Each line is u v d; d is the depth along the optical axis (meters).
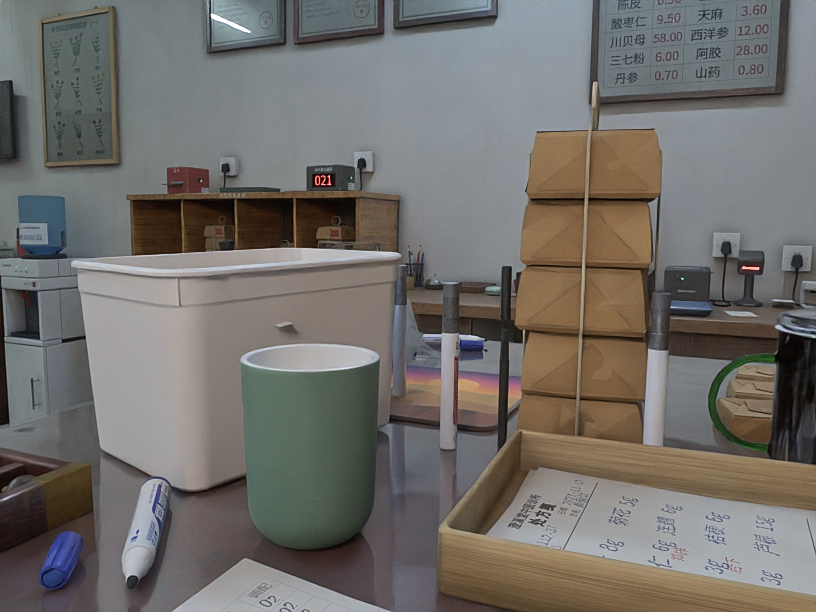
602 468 0.464
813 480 0.414
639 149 0.479
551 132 0.499
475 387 0.738
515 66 2.592
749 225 2.312
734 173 2.315
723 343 1.874
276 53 3.033
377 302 0.555
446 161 2.749
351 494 0.363
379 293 0.556
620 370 0.500
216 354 0.440
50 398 3.447
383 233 2.733
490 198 2.688
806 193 2.231
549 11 2.518
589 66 2.479
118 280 0.458
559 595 0.303
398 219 2.860
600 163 0.484
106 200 3.563
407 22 2.732
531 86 2.575
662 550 0.355
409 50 2.766
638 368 0.498
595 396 0.506
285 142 3.060
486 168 2.682
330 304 0.515
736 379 0.710
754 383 0.685
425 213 2.811
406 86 2.788
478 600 0.319
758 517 0.396
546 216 0.511
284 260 0.671
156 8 3.294
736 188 2.317
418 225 2.829
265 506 0.360
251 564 0.324
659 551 0.354
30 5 3.660
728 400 0.622
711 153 2.339
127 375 0.471
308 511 0.353
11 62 3.768
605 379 0.503
